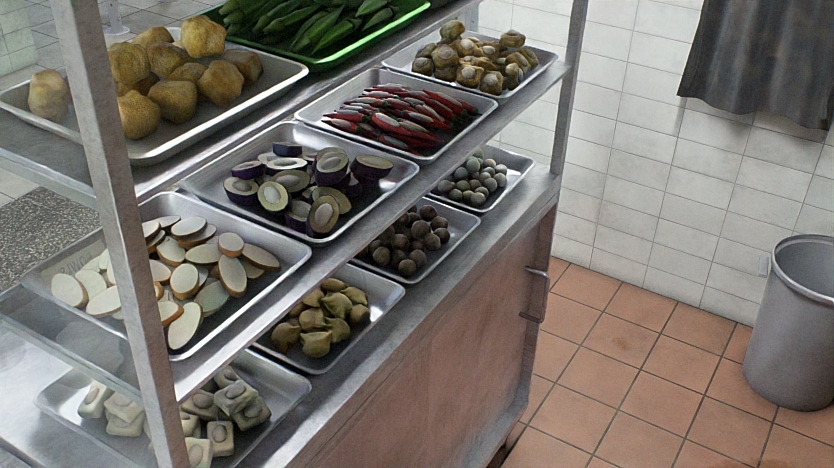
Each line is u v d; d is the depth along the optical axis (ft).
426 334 4.676
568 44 5.362
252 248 3.490
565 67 5.394
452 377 5.606
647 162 8.672
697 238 8.792
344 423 4.113
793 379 7.754
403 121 4.466
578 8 5.206
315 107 4.644
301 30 3.272
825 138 7.589
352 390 4.099
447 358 5.396
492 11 8.783
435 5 3.738
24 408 3.945
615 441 7.587
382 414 4.542
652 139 8.514
